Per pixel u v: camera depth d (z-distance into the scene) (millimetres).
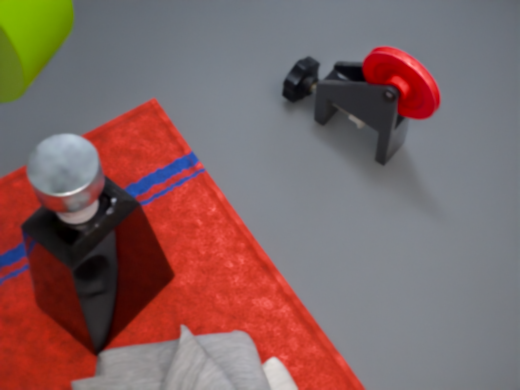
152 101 817
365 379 713
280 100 821
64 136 592
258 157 797
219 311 733
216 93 825
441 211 773
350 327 731
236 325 728
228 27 855
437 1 865
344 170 790
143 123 808
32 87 830
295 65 792
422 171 789
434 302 739
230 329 727
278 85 828
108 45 848
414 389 709
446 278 747
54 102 823
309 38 849
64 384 710
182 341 683
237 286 742
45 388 709
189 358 679
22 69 439
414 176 787
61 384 710
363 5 864
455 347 723
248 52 843
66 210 589
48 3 431
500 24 853
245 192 782
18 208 774
